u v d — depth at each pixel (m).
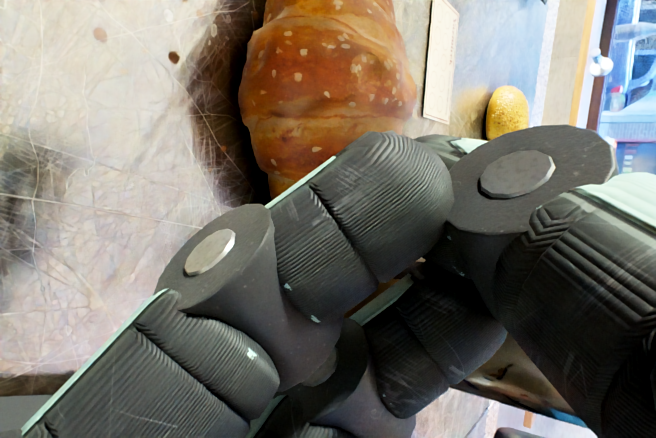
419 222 0.057
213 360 0.050
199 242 0.065
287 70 0.140
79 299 0.124
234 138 0.166
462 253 0.063
